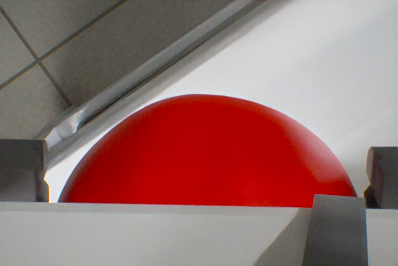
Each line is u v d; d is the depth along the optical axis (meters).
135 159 0.191
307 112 0.403
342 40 0.398
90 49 1.306
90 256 0.142
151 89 0.406
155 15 1.297
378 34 0.397
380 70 0.400
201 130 0.194
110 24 1.300
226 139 0.192
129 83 1.111
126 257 0.142
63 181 0.411
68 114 1.144
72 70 1.312
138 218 0.152
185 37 1.100
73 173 0.206
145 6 1.295
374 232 0.150
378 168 0.197
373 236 0.149
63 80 1.314
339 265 0.124
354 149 0.406
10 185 0.192
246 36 0.399
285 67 0.401
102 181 0.193
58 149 0.421
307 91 0.402
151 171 0.189
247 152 0.191
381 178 0.194
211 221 0.152
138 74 1.109
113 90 1.112
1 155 0.196
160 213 0.154
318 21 0.397
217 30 1.066
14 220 0.151
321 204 0.155
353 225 0.143
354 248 0.132
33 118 1.324
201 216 0.153
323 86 0.402
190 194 0.185
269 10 0.398
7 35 1.306
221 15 1.095
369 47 0.398
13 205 0.156
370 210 0.158
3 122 1.326
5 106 1.322
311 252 0.129
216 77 0.402
